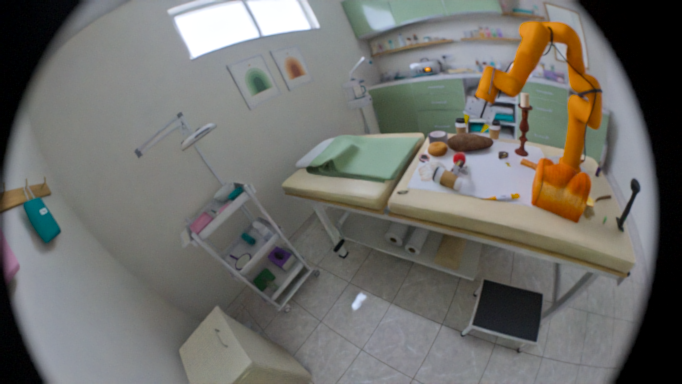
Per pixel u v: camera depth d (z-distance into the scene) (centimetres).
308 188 101.7
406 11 118.5
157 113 76.5
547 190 32.4
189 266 112.3
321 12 133.2
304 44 135.1
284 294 139.7
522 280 73.6
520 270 78.1
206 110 99.7
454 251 79.3
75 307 21.8
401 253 100.1
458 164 62.7
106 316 36.9
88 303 30.3
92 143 48.2
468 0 70.0
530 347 46.9
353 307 112.6
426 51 163.7
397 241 100.7
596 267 17.8
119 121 59.0
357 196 79.6
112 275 58.8
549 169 30.5
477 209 49.6
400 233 98.4
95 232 58.8
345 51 172.3
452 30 122.4
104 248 64.3
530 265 75.7
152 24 45.0
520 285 72.6
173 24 56.3
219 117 107.7
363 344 92.7
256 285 131.8
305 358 96.7
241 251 117.1
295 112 150.8
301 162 120.1
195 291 117.2
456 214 52.8
